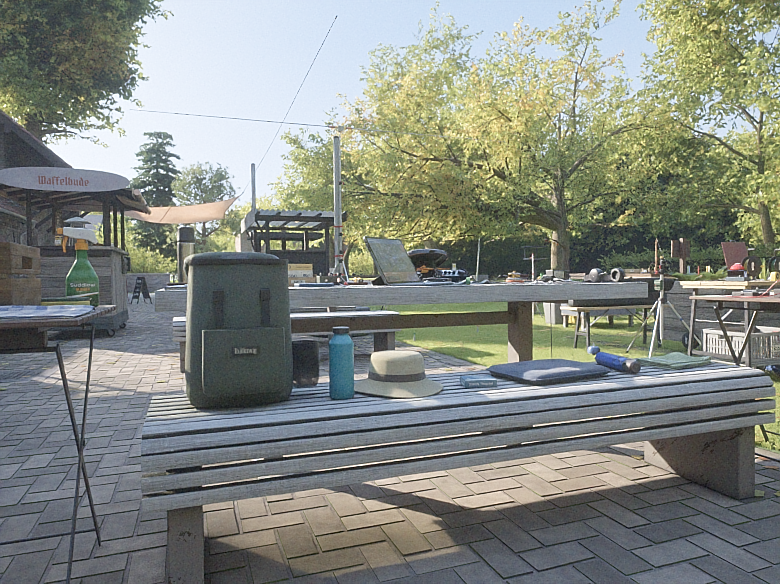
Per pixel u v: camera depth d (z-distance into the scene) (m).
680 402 1.767
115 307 1.622
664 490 2.012
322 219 10.049
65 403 3.537
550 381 1.730
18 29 27.158
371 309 13.041
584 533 1.684
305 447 1.349
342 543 1.636
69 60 29.732
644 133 32.870
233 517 1.821
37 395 3.796
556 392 1.650
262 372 1.423
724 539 1.635
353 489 2.054
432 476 2.177
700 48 32.078
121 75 30.520
